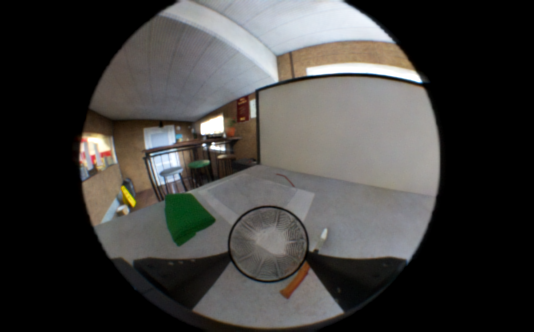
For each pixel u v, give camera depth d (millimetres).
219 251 156
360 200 263
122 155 1403
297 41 643
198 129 3194
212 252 151
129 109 957
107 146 898
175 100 1342
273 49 836
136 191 1826
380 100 222
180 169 1009
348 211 233
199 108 1994
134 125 1613
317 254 60
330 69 694
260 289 85
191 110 2051
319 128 467
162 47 274
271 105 607
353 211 225
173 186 2635
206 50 490
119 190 1114
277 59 989
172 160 2921
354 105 320
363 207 225
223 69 807
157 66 445
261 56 774
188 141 1067
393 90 153
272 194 385
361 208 225
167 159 2774
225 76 945
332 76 332
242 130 1733
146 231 139
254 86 1218
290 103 528
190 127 3287
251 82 1113
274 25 450
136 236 107
